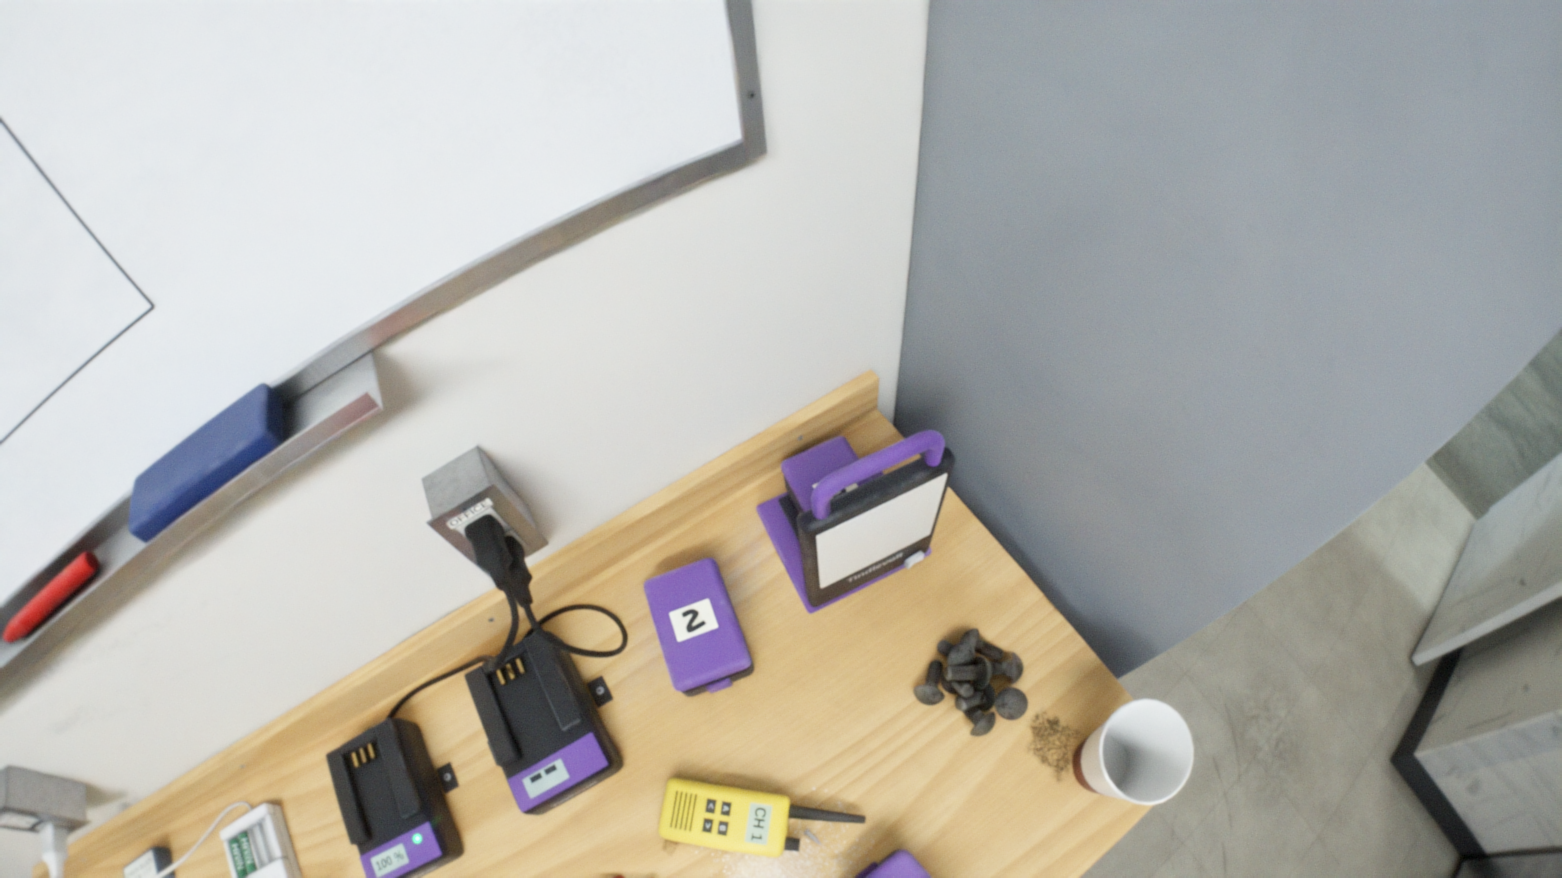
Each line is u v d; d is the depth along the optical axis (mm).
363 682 536
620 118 335
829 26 376
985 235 495
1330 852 1011
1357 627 1326
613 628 625
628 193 371
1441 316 199
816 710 567
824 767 535
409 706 577
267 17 181
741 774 536
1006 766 521
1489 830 799
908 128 488
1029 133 393
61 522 235
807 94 410
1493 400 1701
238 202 227
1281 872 1017
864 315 646
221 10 164
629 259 429
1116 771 499
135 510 243
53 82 127
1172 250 340
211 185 212
